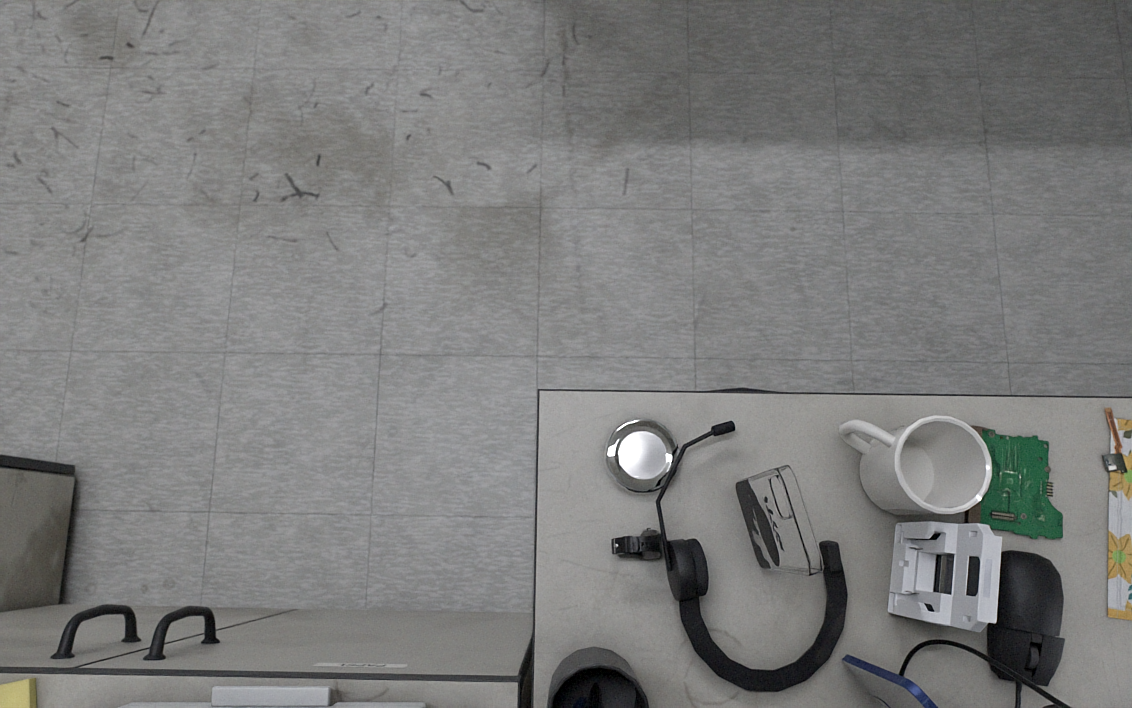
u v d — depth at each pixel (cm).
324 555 144.4
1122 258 154.9
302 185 158.5
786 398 74.7
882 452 67.5
